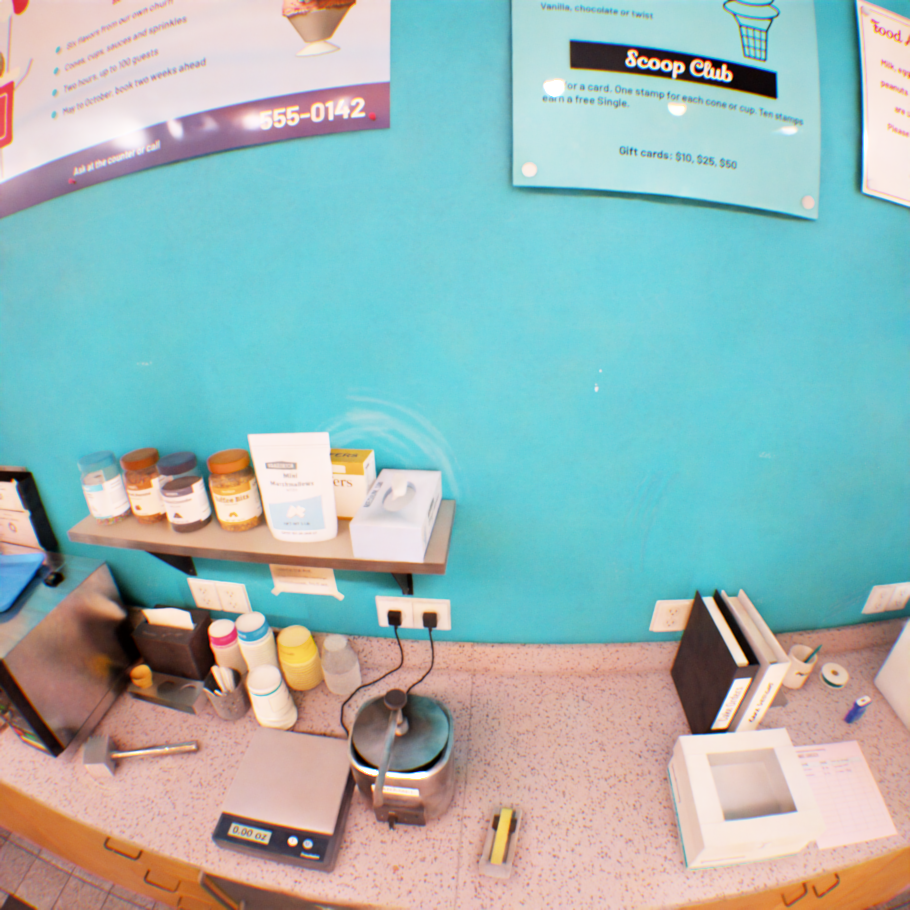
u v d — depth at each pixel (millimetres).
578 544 1055
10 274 862
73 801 718
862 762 795
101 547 1174
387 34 664
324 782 817
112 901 1037
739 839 616
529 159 731
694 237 782
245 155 764
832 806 717
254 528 907
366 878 691
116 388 972
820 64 605
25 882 972
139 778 819
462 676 1194
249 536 879
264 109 722
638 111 679
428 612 1136
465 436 969
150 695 1009
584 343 879
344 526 922
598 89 669
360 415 965
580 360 893
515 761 949
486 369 912
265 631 1107
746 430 922
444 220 805
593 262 818
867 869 676
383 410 958
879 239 731
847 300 791
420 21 653
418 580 1122
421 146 752
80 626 919
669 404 914
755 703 853
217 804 800
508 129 732
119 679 1032
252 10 634
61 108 694
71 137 727
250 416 981
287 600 1181
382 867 714
